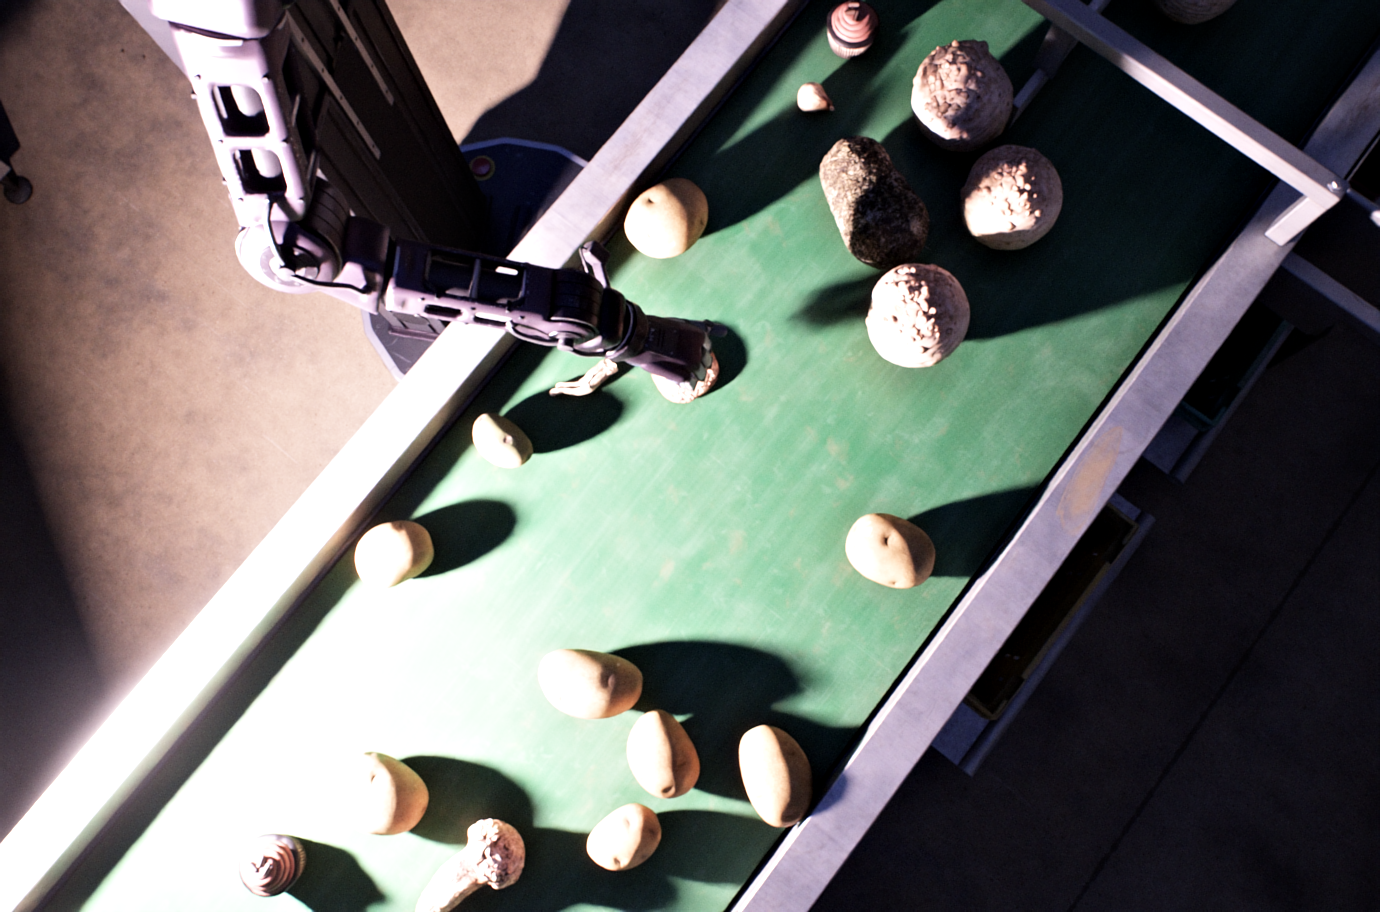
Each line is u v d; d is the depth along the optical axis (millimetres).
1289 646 2058
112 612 2097
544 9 2324
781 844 1216
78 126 2286
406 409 1255
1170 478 1967
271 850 1166
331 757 1233
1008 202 1222
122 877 1211
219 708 1244
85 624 2093
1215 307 1267
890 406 1301
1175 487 2117
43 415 2171
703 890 1202
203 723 1242
